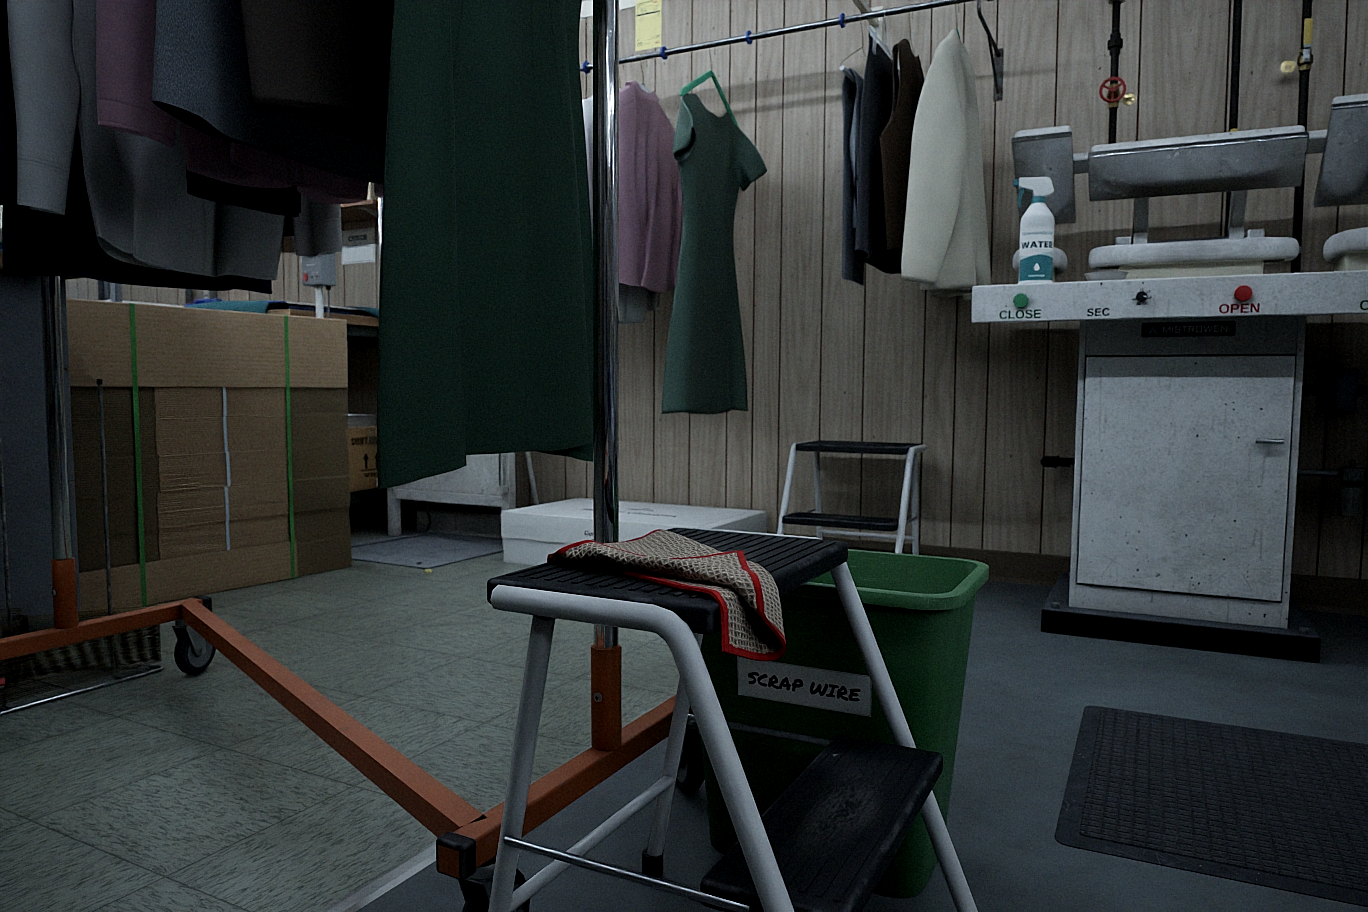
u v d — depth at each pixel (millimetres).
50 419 1643
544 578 799
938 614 1024
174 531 2590
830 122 3092
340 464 3061
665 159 3133
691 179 2749
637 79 3417
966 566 1219
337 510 3058
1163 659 2078
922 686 1038
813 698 1098
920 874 1089
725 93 3259
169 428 2559
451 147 1039
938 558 1240
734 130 3050
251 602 2583
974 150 2586
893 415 3064
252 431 2774
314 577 2935
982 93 2862
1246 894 1094
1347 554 2506
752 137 3224
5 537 1852
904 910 1064
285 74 1093
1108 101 2506
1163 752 1520
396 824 1268
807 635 1090
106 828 1242
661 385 3460
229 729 1615
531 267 1206
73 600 1683
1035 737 1604
